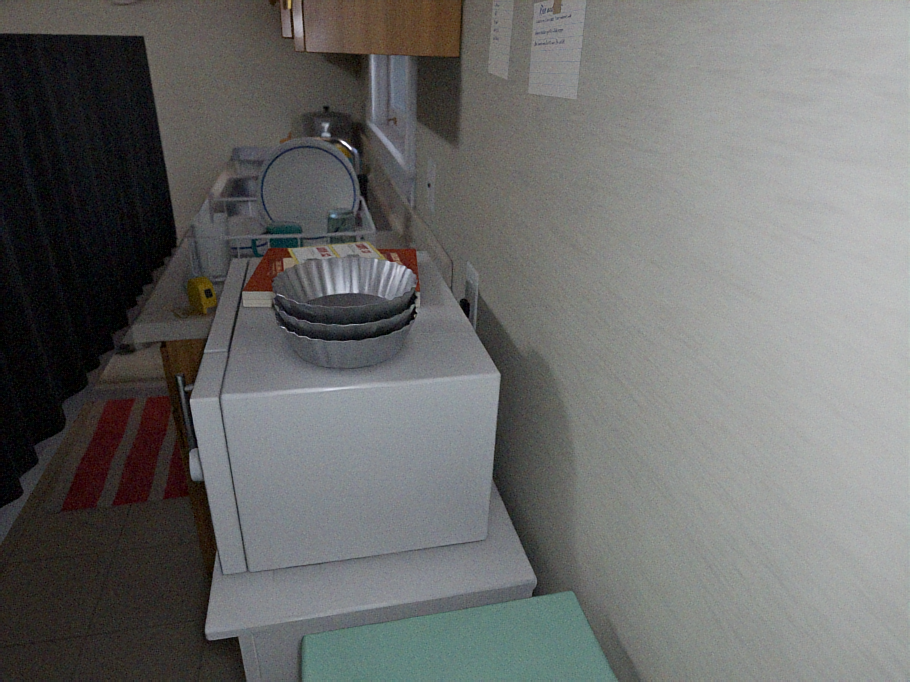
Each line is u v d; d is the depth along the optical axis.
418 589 0.760
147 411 2.497
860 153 0.309
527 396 0.852
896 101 0.287
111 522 1.928
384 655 0.560
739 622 0.430
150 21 2.664
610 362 0.601
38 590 1.676
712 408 0.446
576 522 0.711
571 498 0.721
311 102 2.966
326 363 0.698
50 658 1.493
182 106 2.844
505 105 0.858
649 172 0.508
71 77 1.248
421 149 1.507
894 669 0.308
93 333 1.303
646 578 0.558
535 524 0.855
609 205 0.580
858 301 0.317
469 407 0.717
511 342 0.907
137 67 1.697
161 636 1.567
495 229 0.946
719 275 0.428
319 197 1.533
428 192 1.425
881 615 0.314
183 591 1.700
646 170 0.512
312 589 0.753
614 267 0.579
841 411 0.333
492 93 0.913
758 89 0.377
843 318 0.328
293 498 0.718
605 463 0.626
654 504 0.536
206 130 2.914
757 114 0.380
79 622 1.591
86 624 1.587
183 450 1.333
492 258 0.973
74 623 1.588
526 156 0.790
